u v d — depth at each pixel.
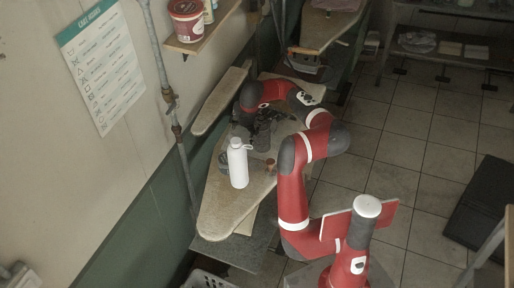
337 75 2.900
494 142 3.245
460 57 3.351
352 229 1.361
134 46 1.492
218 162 1.917
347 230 1.413
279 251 2.510
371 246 2.696
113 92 1.441
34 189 1.242
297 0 3.272
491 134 3.300
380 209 1.278
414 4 3.097
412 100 3.591
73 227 1.452
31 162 1.204
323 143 1.297
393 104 3.570
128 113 1.562
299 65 2.462
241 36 2.395
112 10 1.336
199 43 1.642
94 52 1.308
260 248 2.037
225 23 2.148
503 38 3.481
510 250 1.692
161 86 1.727
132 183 1.720
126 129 1.578
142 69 1.572
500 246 2.516
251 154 2.037
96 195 1.519
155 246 2.081
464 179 3.025
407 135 3.325
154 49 1.519
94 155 1.446
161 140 1.846
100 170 1.500
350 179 3.056
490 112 3.458
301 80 2.403
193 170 2.262
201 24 1.614
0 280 1.223
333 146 1.304
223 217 1.803
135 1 1.437
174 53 1.755
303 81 2.396
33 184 1.233
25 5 1.061
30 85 1.131
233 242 2.064
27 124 1.155
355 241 1.389
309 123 1.427
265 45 2.837
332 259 1.825
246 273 2.601
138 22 1.479
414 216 2.835
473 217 2.493
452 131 3.336
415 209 2.871
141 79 1.574
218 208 1.836
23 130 1.149
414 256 2.646
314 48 2.603
